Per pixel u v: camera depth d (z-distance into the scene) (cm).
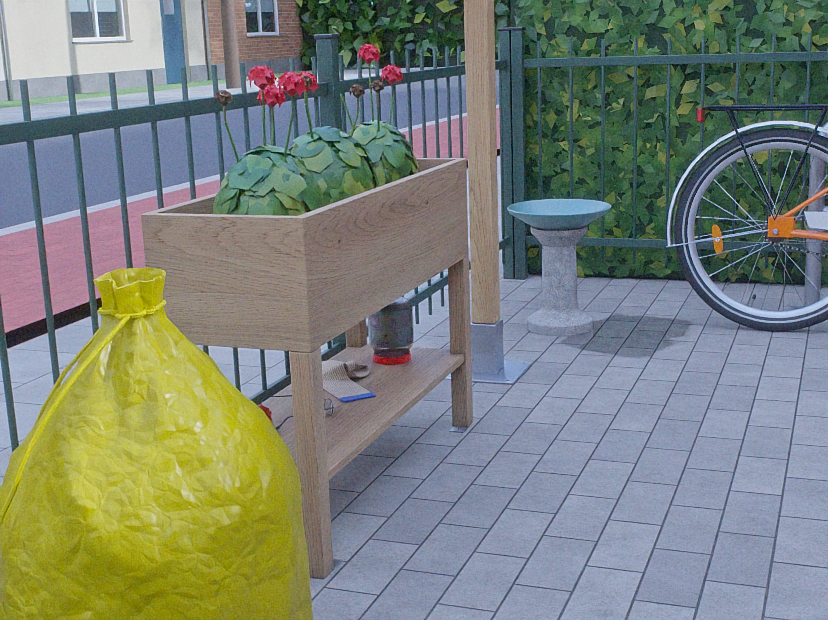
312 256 187.1
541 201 362.2
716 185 402.1
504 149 418.1
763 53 381.3
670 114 401.9
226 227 188.3
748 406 278.2
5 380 173.0
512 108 413.4
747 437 257.6
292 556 139.3
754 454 247.3
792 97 386.7
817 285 359.6
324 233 190.9
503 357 315.4
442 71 347.9
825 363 310.2
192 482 132.6
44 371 330.6
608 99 408.6
